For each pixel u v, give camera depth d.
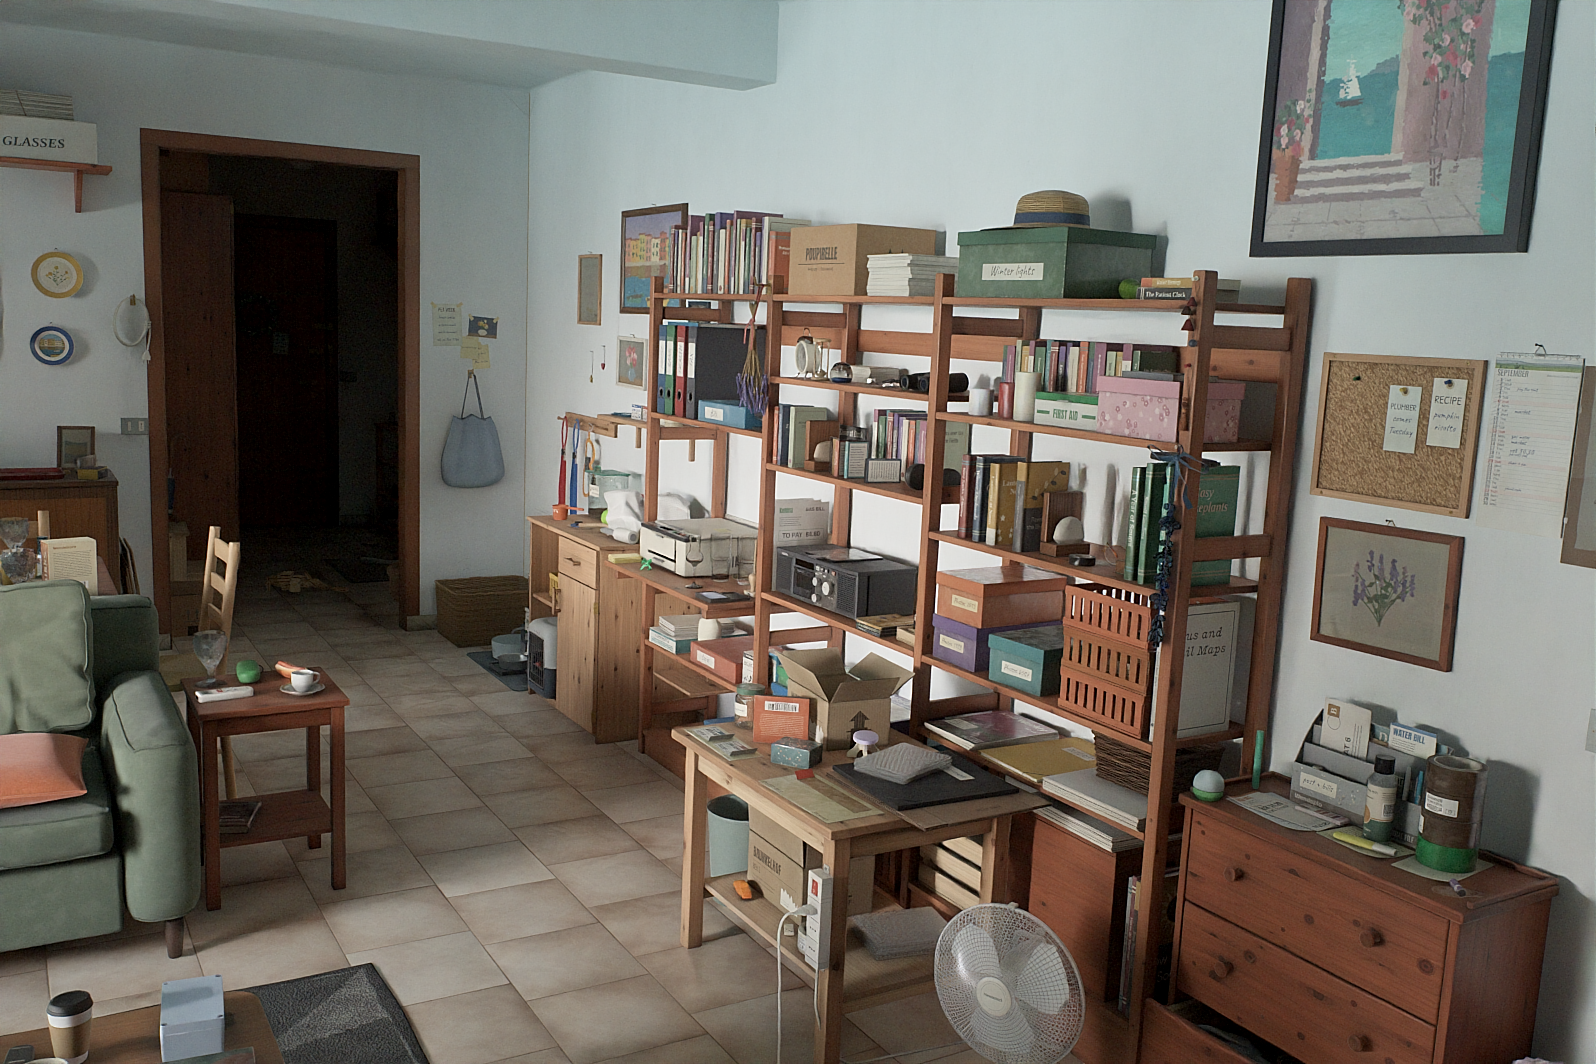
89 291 6.043
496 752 5.164
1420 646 2.708
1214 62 3.107
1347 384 2.830
